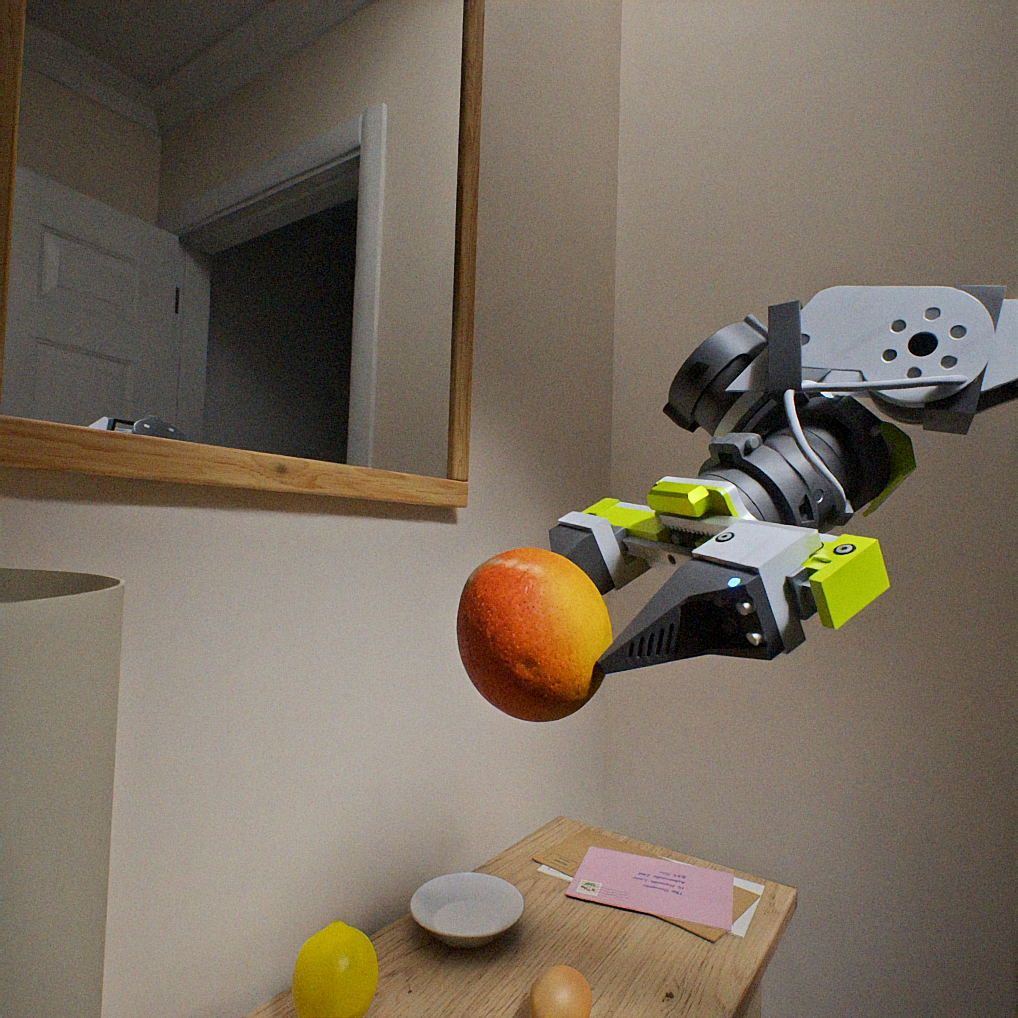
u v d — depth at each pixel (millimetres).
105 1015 433
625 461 1028
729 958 584
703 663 942
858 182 857
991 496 760
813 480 323
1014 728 737
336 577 591
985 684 754
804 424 343
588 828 842
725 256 953
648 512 369
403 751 661
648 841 975
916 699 791
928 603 789
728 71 965
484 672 262
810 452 311
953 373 299
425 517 688
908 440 345
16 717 171
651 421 1006
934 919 770
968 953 750
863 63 861
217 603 498
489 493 779
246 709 518
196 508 484
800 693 866
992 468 760
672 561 329
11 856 170
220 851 500
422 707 684
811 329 333
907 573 803
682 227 994
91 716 205
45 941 184
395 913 652
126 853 444
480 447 765
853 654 833
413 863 673
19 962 174
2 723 167
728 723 917
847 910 822
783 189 911
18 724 172
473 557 754
